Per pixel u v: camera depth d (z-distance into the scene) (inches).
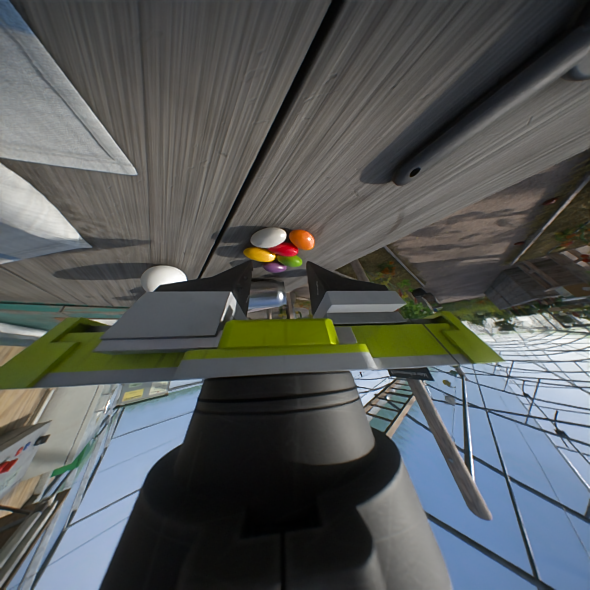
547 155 4.00
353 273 72.24
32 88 2.23
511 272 93.85
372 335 2.54
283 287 9.15
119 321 2.03
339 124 3.00
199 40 2.04
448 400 45.25
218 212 4.68
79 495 84.34
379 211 5.30
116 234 5.12
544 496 59.34
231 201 4.37
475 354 2.32
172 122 2.75
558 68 2.37
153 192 3.91
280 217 5.12
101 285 8.56
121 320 2.04
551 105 3.04
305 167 3.70
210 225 5.15
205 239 5.79
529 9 2.06
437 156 3.44
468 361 2.28
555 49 2.25
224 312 2.31
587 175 32.45
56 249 5.43
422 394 33.95
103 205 4.11
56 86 2.24
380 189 4.48
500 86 2.61
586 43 2.18
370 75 2.46
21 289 8.10
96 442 88.65
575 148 3.90
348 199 4.70
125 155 3.13
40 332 17.05
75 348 2.09
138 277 8.10
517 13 2.08
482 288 145.64
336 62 2.32
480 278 109.96
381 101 2.76
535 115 3.17
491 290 141.58
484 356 2.30
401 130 3.19
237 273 3.47
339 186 4.26
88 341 2.17
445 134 3.14
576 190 35.88
